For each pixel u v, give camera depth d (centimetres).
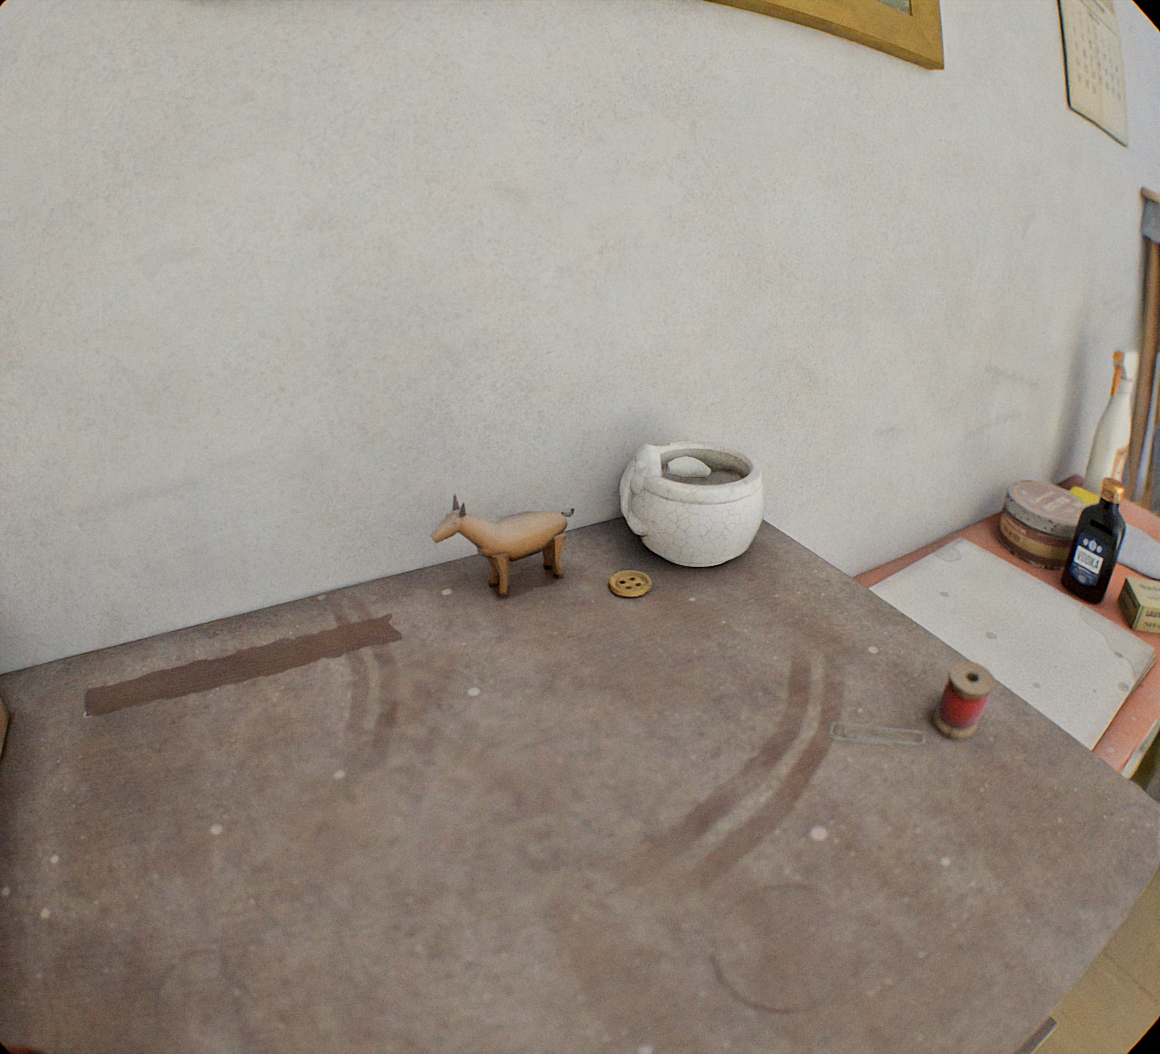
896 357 59.3
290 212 33.4
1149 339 83.9
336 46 29.9
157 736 30.7
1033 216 61.8
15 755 27.7
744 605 40.7
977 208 56.8
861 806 26.3
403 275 38.0
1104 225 71.2
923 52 43.4
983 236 58.8
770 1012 18.3
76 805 25.5
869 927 20.8
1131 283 82.0
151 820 25.6
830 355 55.3
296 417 38.7
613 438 49.2
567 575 44.6
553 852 25.6
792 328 52.2
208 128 28.9
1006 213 59.2
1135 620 54.3
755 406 53.8
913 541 73.0
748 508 42.0
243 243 32.9
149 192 29.0
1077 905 18.7
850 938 20.5
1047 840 22.2
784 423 56.0
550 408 46.0
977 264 59.9
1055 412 80.4
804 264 50.1
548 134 37.7
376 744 31.3
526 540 41.4
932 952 19.1
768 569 44.2
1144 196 73.9
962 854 22.9
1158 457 84.6
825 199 48.4
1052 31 51.8
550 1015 18.9
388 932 21.9
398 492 43.7
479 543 40.5
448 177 36.5
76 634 36.7
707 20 37.8
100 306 30.3
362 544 44.0
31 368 29.4
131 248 29.8
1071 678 48.8
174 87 26.8
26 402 30.0
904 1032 16.3
